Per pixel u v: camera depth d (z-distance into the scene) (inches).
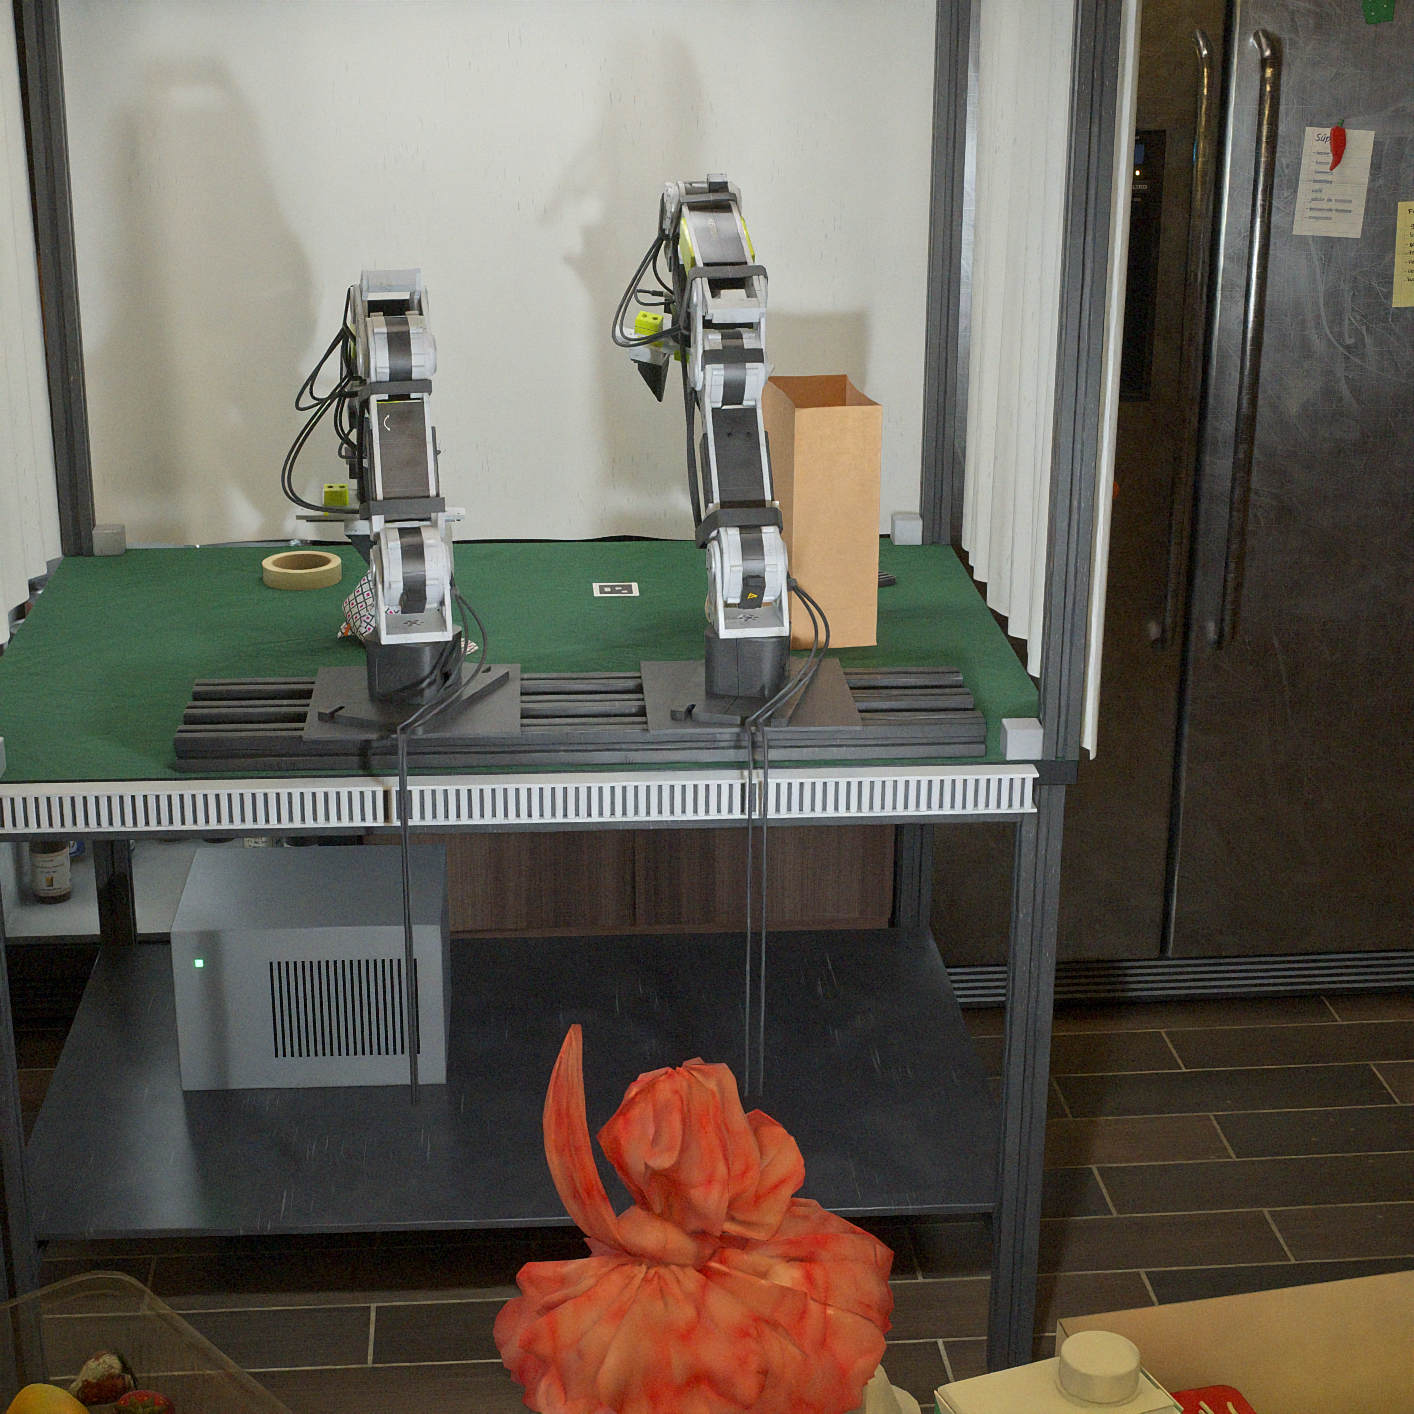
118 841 138.31
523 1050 128.70
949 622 123.35
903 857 142.06
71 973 147.21
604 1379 45.68
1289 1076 145.99
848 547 117.92
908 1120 121.94
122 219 130.27
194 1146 118.96
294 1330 120.49
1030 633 115.42
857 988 135.89
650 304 114.96
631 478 137.05
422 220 131.03
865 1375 48.27
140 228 130.27
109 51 127.24
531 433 135.38
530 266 132.35
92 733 107.40
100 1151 118.40
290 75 128.07
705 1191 46.31
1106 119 96.31
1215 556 143.18
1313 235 137.46
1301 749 147.70
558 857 149.48
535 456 135.81
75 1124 120.85
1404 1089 144.50
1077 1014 153.61
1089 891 149.51
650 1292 47.07
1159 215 136.20
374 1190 115.26
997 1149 119.28
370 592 119.29
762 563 104.62
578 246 132.19
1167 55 133.47
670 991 135.39
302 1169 117.01
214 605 125.25
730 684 105.84
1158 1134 139.40
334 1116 121.89
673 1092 45.74
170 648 118.63
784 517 118.78
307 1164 117.46
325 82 128.18
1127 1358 42.21
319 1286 124.21
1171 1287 124.61
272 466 135.56
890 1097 124.16
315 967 122.49
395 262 131.53
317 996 123.01
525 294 132.84
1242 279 137.92
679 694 107.23
